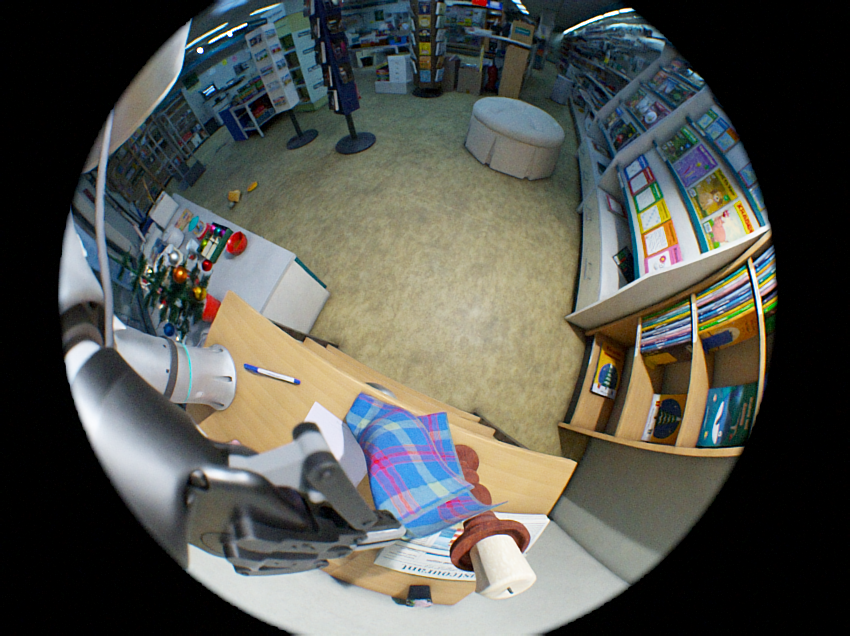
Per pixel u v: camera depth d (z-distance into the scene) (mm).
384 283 1238
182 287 466
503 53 1506
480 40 3049
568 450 877
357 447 317
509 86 1842
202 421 309
